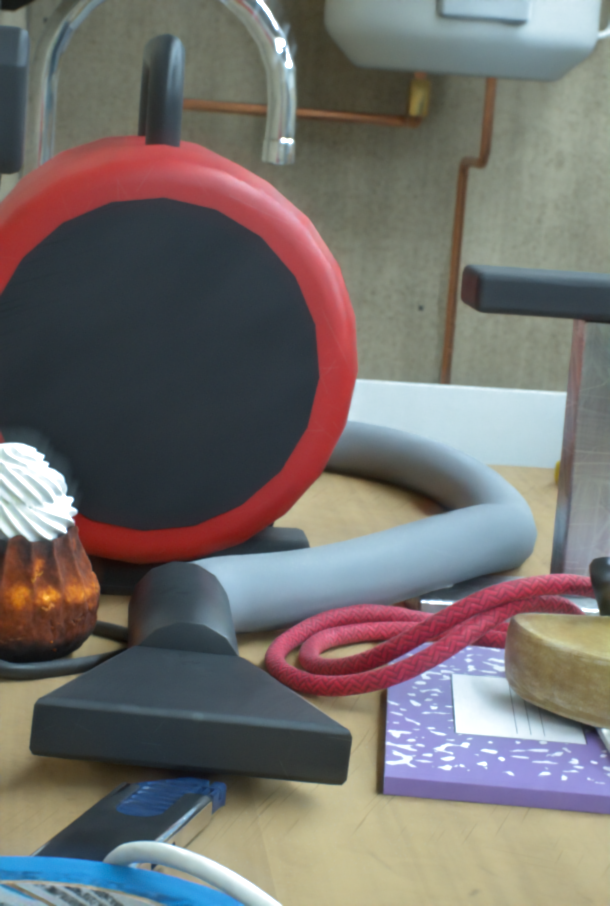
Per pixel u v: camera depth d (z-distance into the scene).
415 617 0.960
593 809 0.743
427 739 0.791
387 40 3.046
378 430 1.346
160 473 0.965
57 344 0.952
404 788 0.745
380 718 0.836
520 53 3.033
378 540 0.965
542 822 0.729
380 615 0.951
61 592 0.858
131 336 0.953
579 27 3.069
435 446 1.296
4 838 0.675
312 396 0.966
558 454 2.173
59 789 0.725
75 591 0.864
